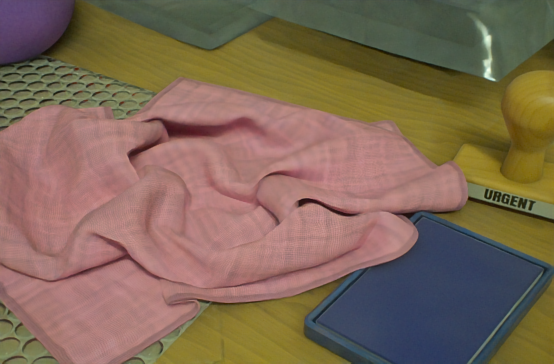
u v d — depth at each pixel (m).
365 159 0.395
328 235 0.335
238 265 0.326
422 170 0.401
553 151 0.416
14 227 0.346
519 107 0.339
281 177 0.374
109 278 0.347
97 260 0.338
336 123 0.400
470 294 0.328
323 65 0.488
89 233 0.329
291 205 0.342
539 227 0.372
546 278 0.333
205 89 0.467
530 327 0.327
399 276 0.336
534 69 0.478
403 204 0.358
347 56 0.496
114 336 0.322
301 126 0.406
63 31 0.493
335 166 0.385
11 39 0.461
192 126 0.428
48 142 0.393
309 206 0.339
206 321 0.332
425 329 0.314
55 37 0.486
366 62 0.490
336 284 0.346
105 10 0.549
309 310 0.335
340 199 0.350
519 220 0.376
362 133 0.394
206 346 0.322
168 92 0.462
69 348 0.318
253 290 0.340
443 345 0.308
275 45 0.508
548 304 0.336
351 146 0.388
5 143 0.397
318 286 0.340
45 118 0.411
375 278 0.335
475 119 0.440
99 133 0.366
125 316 0.330
